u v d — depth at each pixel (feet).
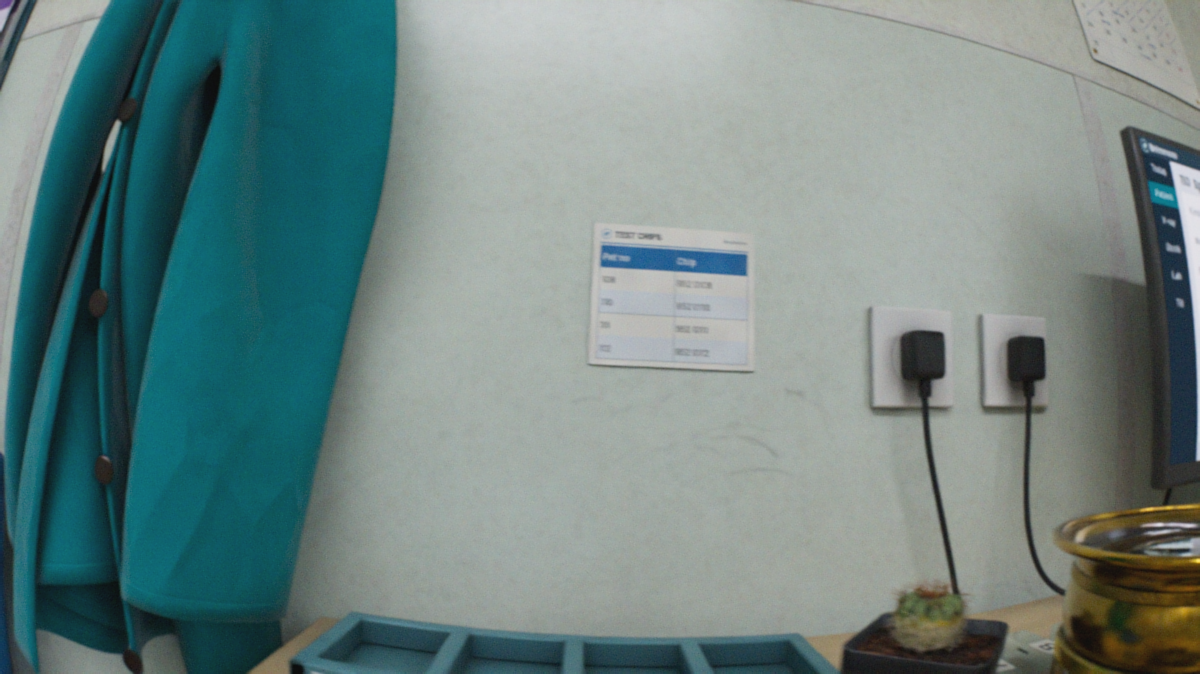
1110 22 1.897
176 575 0.919
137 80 1.067
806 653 1.072
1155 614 0.450
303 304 1.365
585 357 1.570
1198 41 1.991
